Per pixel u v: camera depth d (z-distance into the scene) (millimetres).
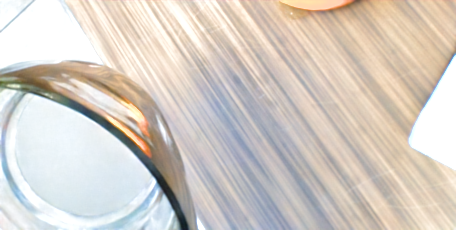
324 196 395
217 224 425
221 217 425
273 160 413
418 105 377
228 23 440
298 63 413
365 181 385
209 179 432
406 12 386
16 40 1497
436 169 368
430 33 379
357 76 395
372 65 392
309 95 407
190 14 454
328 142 398
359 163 388
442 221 363
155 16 467
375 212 381
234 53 435
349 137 393
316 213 396
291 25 419
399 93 382
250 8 433
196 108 443
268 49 424
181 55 453
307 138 405
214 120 436
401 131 379
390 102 384
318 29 410
